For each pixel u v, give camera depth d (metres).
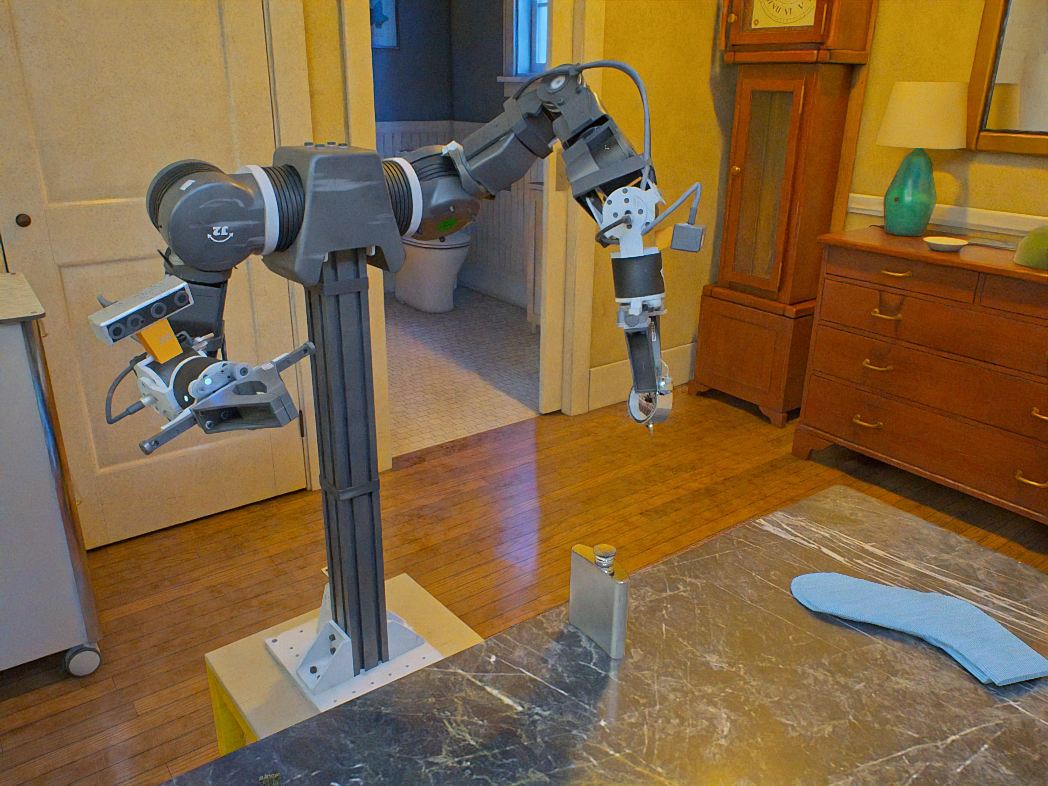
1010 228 2.746
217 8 2.193
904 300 2.629
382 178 0.981
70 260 2.146
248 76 2.280
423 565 2.362
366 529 1.146
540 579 2.304
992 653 0.915
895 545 1.158
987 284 2.414
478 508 2.682
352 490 1.109
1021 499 2.461
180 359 0.787
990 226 2.797
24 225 2.034
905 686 0.886
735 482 2.882
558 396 3.446
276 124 2.363
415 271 4.876
